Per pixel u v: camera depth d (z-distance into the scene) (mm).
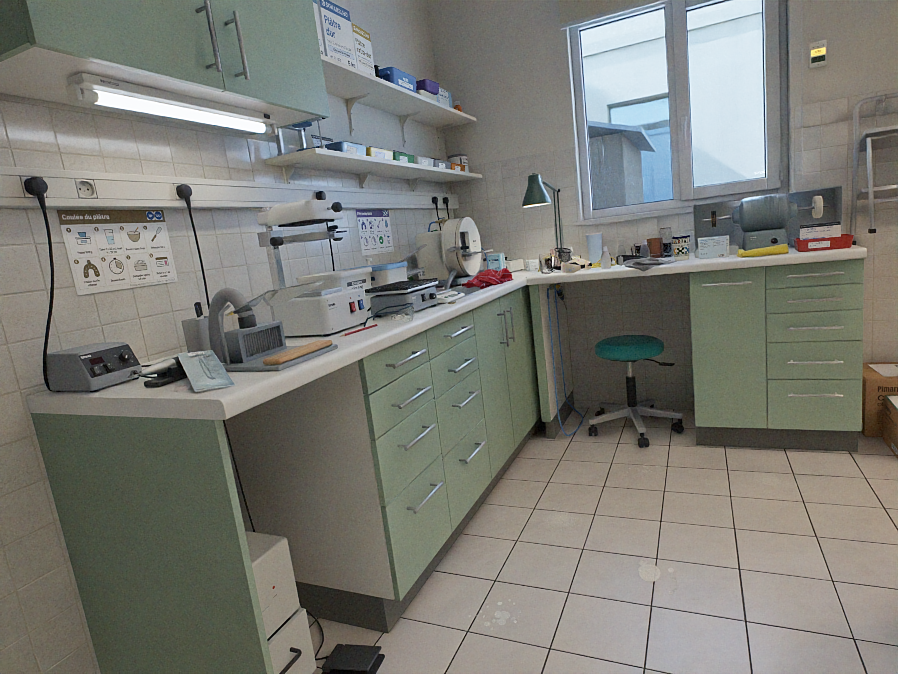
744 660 1378
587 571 1806
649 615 1575
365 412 1492
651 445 2731
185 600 1164
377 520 1551
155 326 1553
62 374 1216
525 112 3185
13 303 1233
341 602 1682
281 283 1747
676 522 2029
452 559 1969
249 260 1887
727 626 1496
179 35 1270
